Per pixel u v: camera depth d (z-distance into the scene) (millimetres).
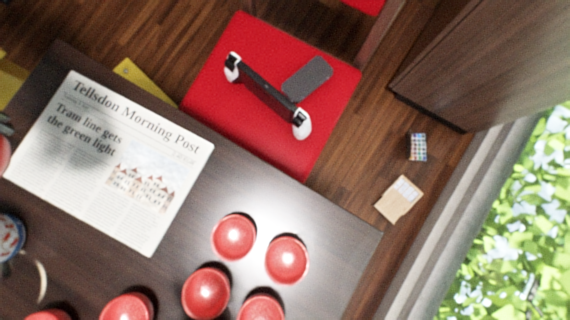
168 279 426
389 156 1192
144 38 1298
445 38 798
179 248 433
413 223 1148
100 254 434
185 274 427
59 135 456
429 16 1284
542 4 591
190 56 1281
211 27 1300
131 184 443
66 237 439
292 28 1291
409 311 979
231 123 728
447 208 1076
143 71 1274
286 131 720
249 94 738
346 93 738
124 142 453
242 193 443
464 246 997
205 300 411
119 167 447
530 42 676
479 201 1020
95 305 423
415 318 966
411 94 1107
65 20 1318
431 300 973
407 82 1056
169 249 433
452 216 1065
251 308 408
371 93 1236
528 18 632
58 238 439
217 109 734
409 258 1097
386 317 1023
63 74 480
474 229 1006
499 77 813
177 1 1323
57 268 432
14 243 417
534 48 684
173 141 451
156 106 469
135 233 430
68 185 444
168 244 434
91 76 479
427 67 933
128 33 1303
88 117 460
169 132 454
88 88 467
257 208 439
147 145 451
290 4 1310
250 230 420
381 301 1106
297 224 434
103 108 462
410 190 1163
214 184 446
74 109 462
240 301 419
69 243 438
